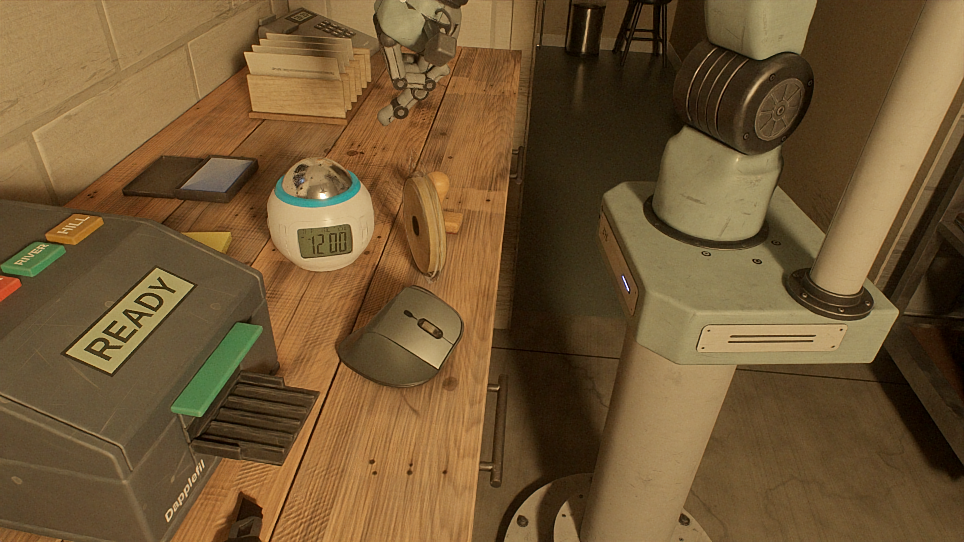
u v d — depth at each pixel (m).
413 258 0.719
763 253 0.769
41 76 0.762
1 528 0.438
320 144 0.988
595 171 3.021
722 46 0.708
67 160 0.817
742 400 1.812
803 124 2.361
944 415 1.518
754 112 0.685
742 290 0.703
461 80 1.273
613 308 2.142
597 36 4.509
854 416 1.780
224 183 0.839
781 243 0.791
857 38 2.025
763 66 0.667
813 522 1.493
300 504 0.464
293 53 1.035
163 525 0.418
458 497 0.475
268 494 0.470
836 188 2.079
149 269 0.463
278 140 0.994
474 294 0.685
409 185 0.673
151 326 0.428
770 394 1.837
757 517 1.498
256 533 0.433
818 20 2.309
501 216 0.827
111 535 0.411
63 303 0.413
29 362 0.376
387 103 1.149
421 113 1.115
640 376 0.942
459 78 1.283
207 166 0.878
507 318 1.998
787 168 2.469
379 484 0.481
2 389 0.358
